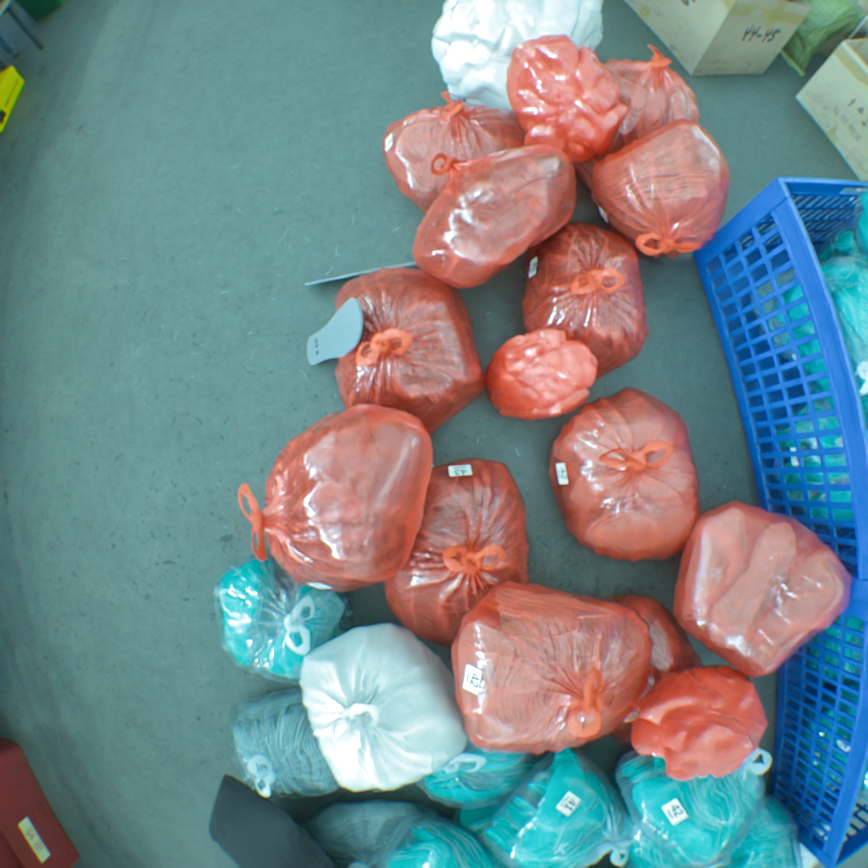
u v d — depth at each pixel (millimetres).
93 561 851
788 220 641
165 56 1087
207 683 816
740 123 1064
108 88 1071
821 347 634
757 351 938
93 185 1005
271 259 966
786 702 774
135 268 962
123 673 809
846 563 756
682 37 1020
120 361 926
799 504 747
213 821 585
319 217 983
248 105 1041
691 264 981
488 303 955
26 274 962
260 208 987
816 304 628
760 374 825
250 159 1010
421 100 1042
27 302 949
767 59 1026
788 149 1058
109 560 853
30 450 886
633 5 1117
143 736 782
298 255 968
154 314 944
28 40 1173
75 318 942
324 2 1116
